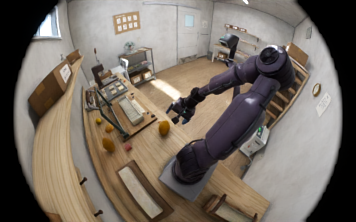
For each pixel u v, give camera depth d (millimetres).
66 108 154
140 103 839
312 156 188
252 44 2297
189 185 339
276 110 1248
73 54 549
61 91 183
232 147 158
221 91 273
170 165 392
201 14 2363
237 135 154
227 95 2310
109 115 783
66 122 134
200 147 216
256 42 2236
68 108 165
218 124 194
